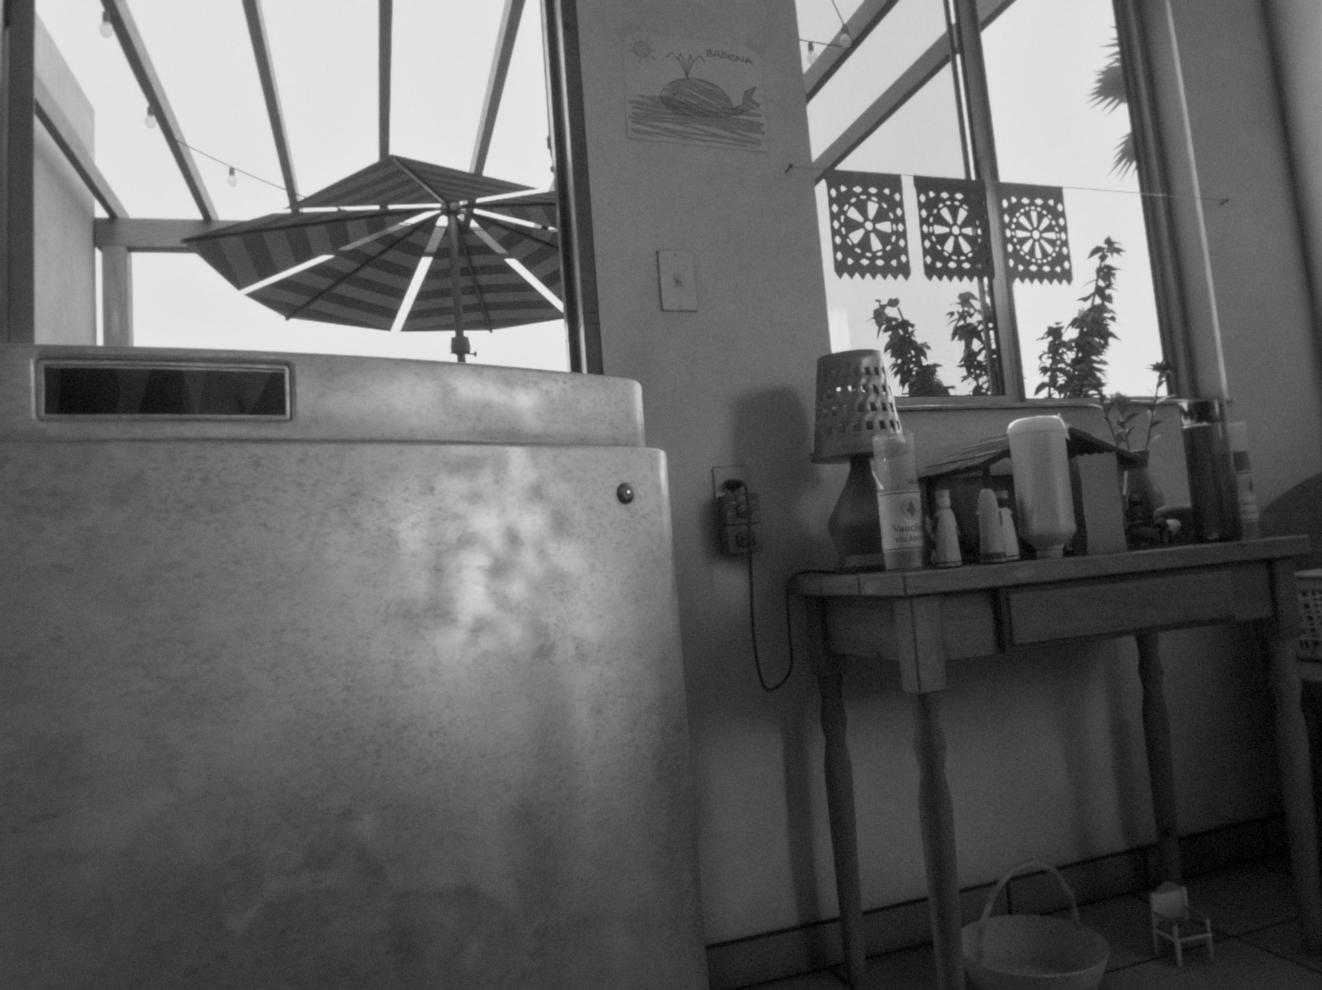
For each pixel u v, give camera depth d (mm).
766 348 1674
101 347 795
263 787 790
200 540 787
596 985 952
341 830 819
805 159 1740
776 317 1687
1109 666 1835
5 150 1487
